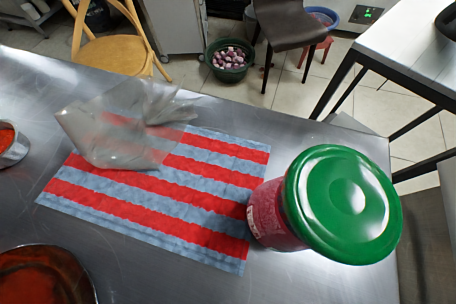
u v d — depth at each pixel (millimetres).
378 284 206
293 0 1222
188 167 269
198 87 1491
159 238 228
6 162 268
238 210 241
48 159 284
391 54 379
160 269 216
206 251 220
